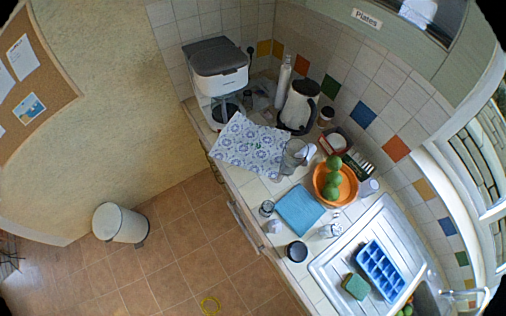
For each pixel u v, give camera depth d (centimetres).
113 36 44.9
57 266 109.9
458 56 10.5
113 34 44.3
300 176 66.6
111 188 105.6
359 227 56.2
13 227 58.6
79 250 123.2
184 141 114.4
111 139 78.6
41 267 103.3
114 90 61.4
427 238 51.2
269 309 110.7
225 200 153.6
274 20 74.5
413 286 42.7
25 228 70.4
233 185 64.8
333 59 60.8
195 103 86.2
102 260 122.0
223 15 61.1
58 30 28.6
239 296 116.0
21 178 49.7
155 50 59.3
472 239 31.4
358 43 47.7
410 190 54.8
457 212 37.9
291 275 49.8
